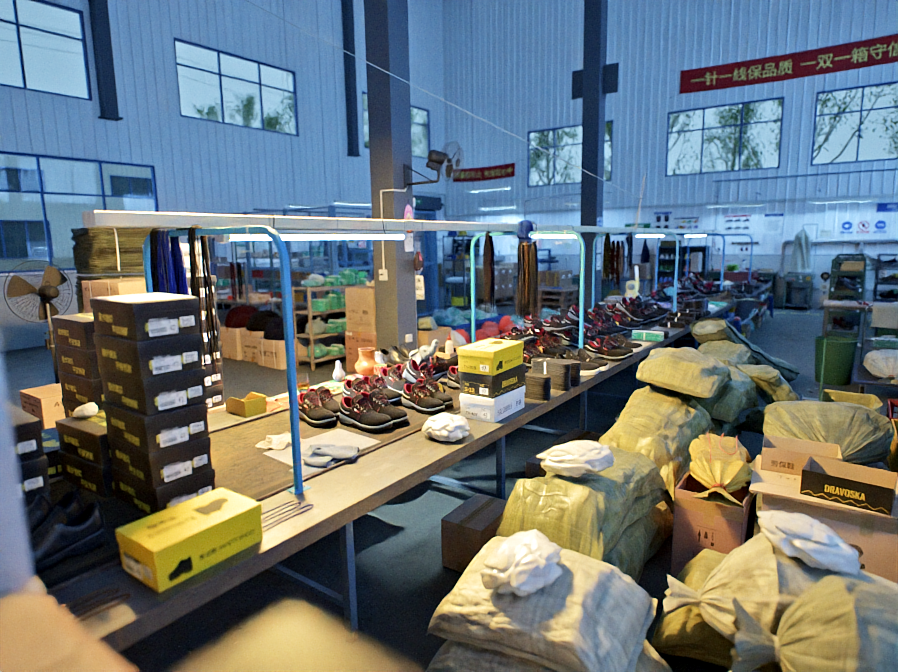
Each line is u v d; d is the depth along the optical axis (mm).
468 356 2823
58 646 535
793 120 12795
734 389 3923
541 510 2377
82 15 9759
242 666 254
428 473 2298
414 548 3067
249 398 3132
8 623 569
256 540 1703
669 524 2981
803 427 3286
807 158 12744
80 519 1705
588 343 4257
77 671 503
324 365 7723
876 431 3201
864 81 11965
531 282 4266
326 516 1866
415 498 3667
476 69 17281
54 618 613
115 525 1825
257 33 12511
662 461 3079
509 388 2906
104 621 1356
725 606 1769
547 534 2313
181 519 1610
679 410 3377
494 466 4167
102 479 2010
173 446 1849
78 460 2082
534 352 4080
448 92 17967
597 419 5215
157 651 2311
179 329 1834
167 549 1468
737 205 13055
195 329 1876
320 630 277
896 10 11503
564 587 1847
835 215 12578
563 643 1721
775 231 13292
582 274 4037
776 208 13227
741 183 13580
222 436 2664
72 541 1622
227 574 1566
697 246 13963
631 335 5195
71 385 2401
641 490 2656
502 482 3289
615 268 6496
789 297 12887
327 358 7580
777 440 2894
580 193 11972
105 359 1899
